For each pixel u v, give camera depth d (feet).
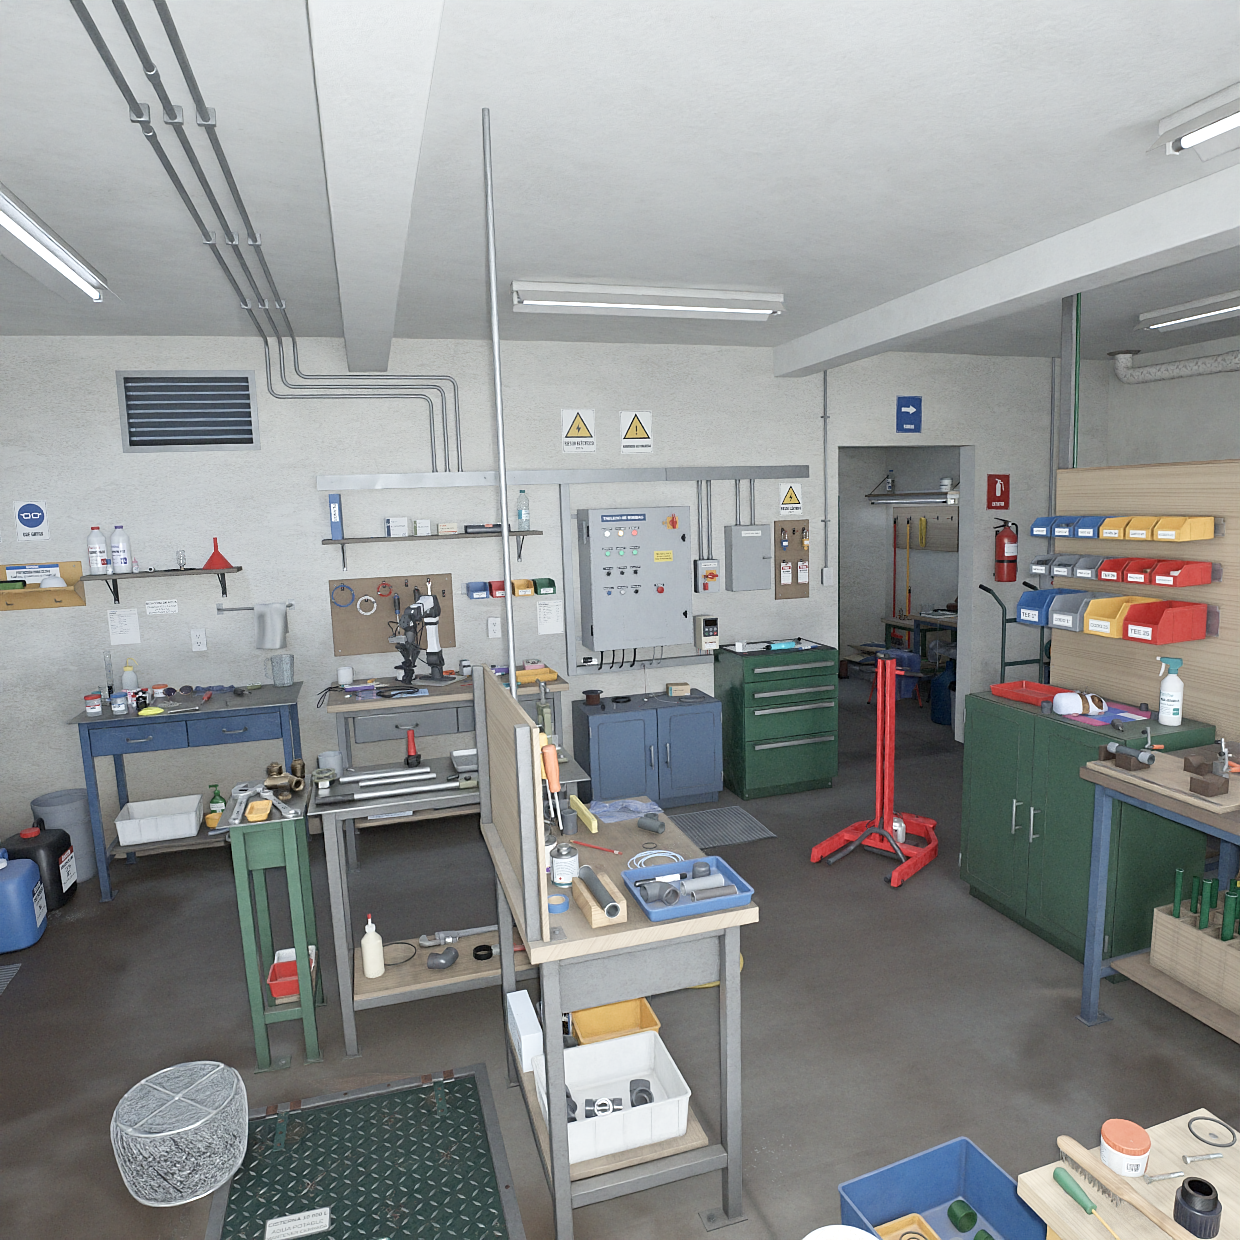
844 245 10.072
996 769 11.101
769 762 16.134
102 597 13.727
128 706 13.144
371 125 5.252
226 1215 6.759
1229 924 7.991
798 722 16.217
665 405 16.206
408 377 14.630
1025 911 10.739
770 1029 9.109
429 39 4.296
